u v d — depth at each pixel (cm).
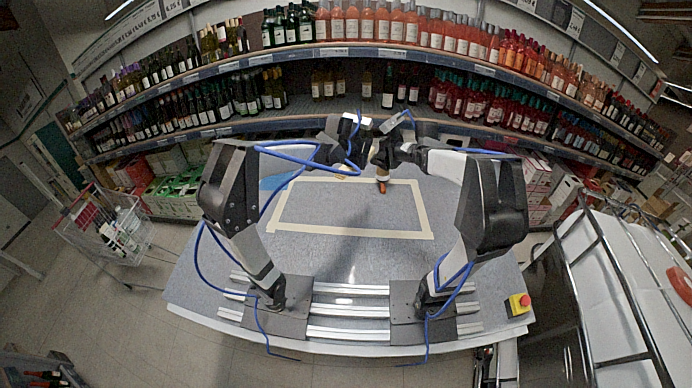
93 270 130.6
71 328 73.8
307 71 152.5
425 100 155.3
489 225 21.9
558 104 136.1
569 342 38.0
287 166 35.9
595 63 86.7
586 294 40.1
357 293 56.8
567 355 36.1
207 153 163.9
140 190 167.2
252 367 105.2
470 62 88.0
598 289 35.3
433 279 40.7
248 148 23.7
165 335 107.7
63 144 156.8
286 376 103.5
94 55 85.4
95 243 67.9
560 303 50.8
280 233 75.9
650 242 32.5
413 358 112.0
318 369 108.6
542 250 76.7
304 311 51.3
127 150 131.3
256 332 50.0
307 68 150.5
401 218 80.7
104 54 90.2
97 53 85.7
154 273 146.9
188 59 111.2
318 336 47.8
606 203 52.5
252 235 33.5
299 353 116.0
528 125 118.9
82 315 88.8
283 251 70.3
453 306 50.5
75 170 194.9
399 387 98.2
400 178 98.5
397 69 148.3
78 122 97.9
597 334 28.8
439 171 39.0
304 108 136.5
